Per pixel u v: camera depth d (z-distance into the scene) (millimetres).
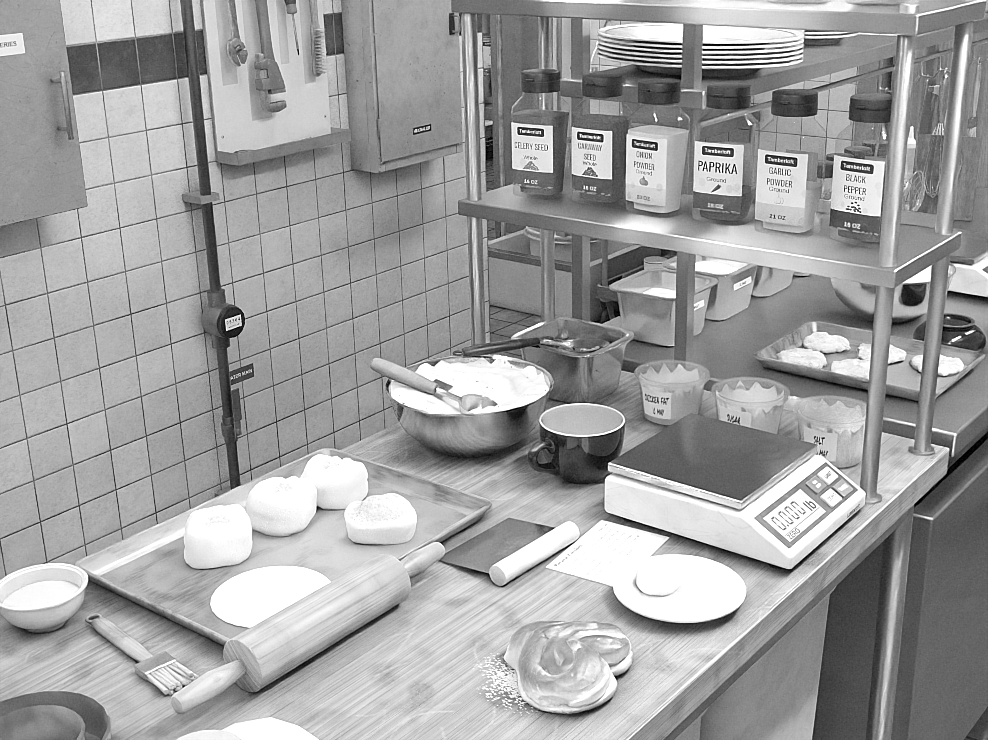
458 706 1388
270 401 3620
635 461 1764
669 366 2308
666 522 1722
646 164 1957
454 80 3793
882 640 2081
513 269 5555
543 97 2210
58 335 3037
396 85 3605
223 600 1596
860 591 2189
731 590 1570
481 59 4040
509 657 1441
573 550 1705
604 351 2130
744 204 1914
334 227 3681
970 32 1752
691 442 1819
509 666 1456
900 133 1641
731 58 2177
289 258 3568
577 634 1434
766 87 2266
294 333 3641
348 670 1457
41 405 3039
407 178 3881
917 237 1838
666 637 1506
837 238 1842
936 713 2317
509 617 1555
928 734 2304
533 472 1937
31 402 3016
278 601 1591
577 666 1369
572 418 1955
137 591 1627
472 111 2061
